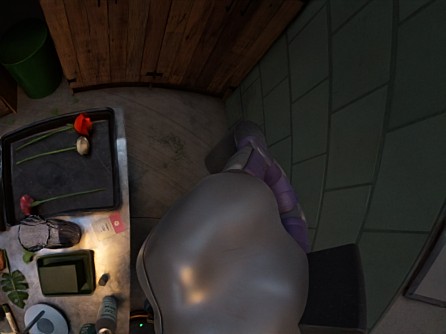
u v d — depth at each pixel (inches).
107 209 12.88
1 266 17.07
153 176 36.36
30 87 17.53
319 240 11.62
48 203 13.98
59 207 14.17
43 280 15.20
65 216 14.76
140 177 37.02
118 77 16.47
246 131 15.46
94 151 11.04
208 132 25.19
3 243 16.45
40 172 12.25
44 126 9.03
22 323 22.11
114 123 8.49
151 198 39.90
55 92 21.84
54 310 19.64
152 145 31.16
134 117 26.60
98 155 11.25
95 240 15.83
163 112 24.35
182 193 37.67
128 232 15.13
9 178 12.21
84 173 12.30
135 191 39.39
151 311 5.52
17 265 17.77
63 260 16.98
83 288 18.40
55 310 19.62
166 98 21.28
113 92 21.97
